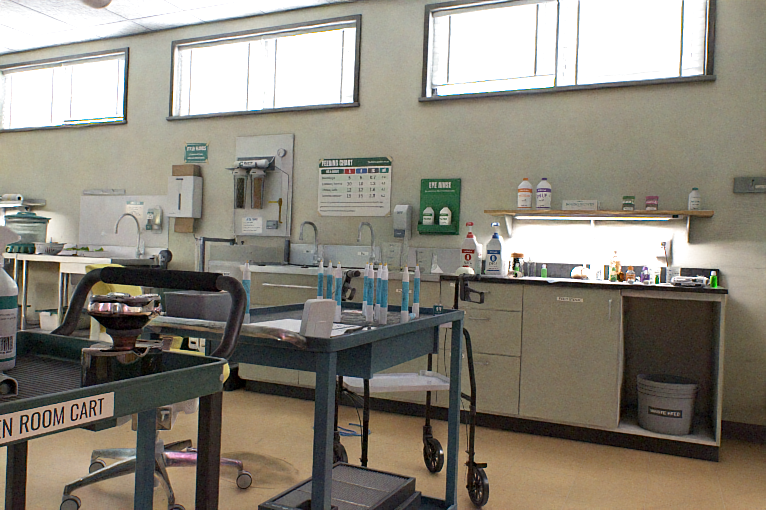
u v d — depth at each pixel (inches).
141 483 55.41
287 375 166.67
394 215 178.05
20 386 33.82
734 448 137.54
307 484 75.62
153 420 55.99
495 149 170.06
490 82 173.52
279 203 195.75
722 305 125.16
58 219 241.18
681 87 151.23
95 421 27.97
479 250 157.79
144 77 223.99
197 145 213.18
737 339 145.31
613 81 160.43
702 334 147.40
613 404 132.59
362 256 185.28
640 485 112.24
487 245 153.82
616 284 132.05
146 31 222.64
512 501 102.57
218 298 56.56
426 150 178.42
